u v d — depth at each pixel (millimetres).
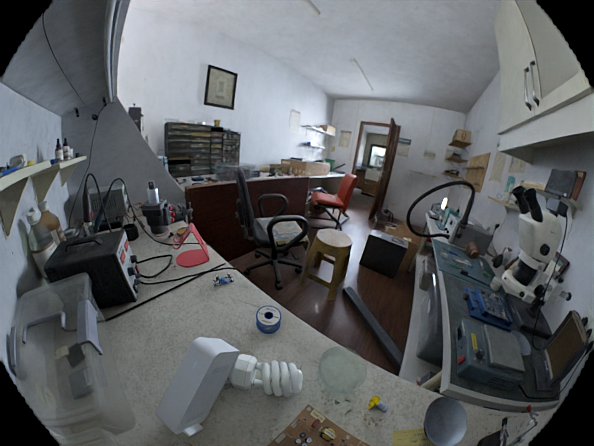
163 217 593
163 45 1033
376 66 1903
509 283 287
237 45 1633
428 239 2313
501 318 293
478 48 699
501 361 149
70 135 408
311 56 1990
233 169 1686
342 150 4158
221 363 176
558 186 154
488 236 689
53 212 312
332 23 1200
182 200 1090
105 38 120
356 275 1685
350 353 293
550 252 176
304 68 2416
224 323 329
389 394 205
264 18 1197
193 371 146
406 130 3111
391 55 1524
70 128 395
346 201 2446
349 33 1318
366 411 182
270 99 2431
